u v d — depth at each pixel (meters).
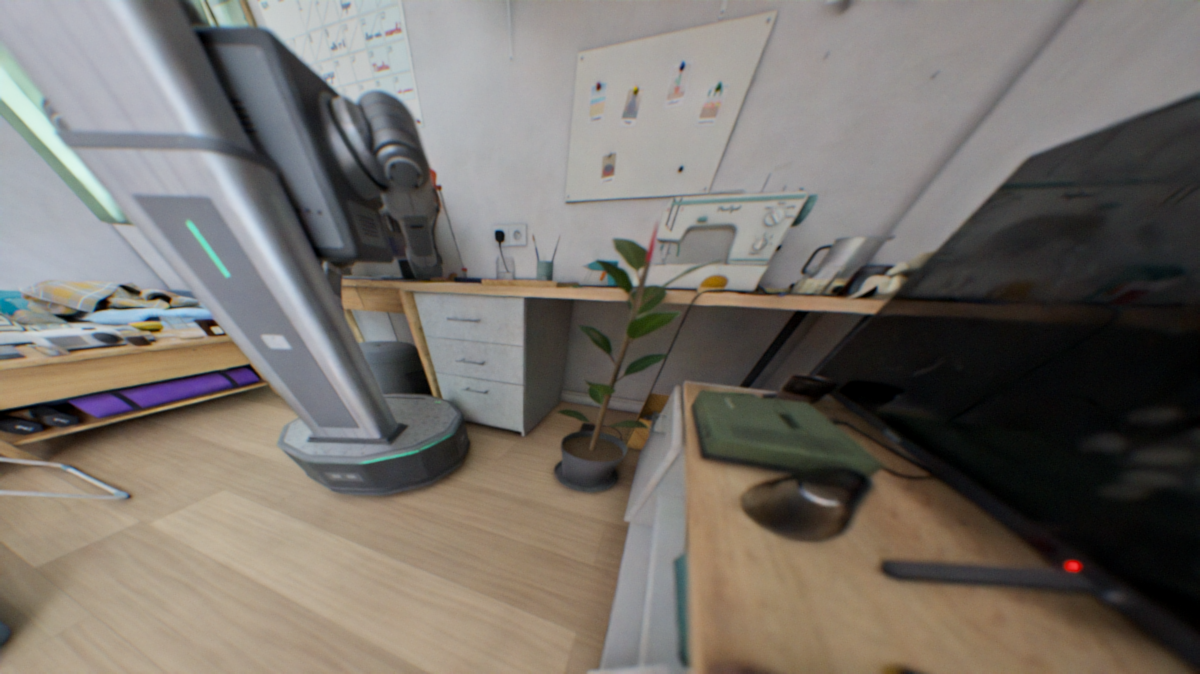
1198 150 0.236
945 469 0.323
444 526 0.812
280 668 0.511
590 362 1.443
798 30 0.643
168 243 0.435
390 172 0.500
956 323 0.375
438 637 0.562
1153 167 0.257
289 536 0.767
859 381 0.501
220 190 0.385
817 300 0.574
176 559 0.697
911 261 0.558
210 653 0.528
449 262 1.319
